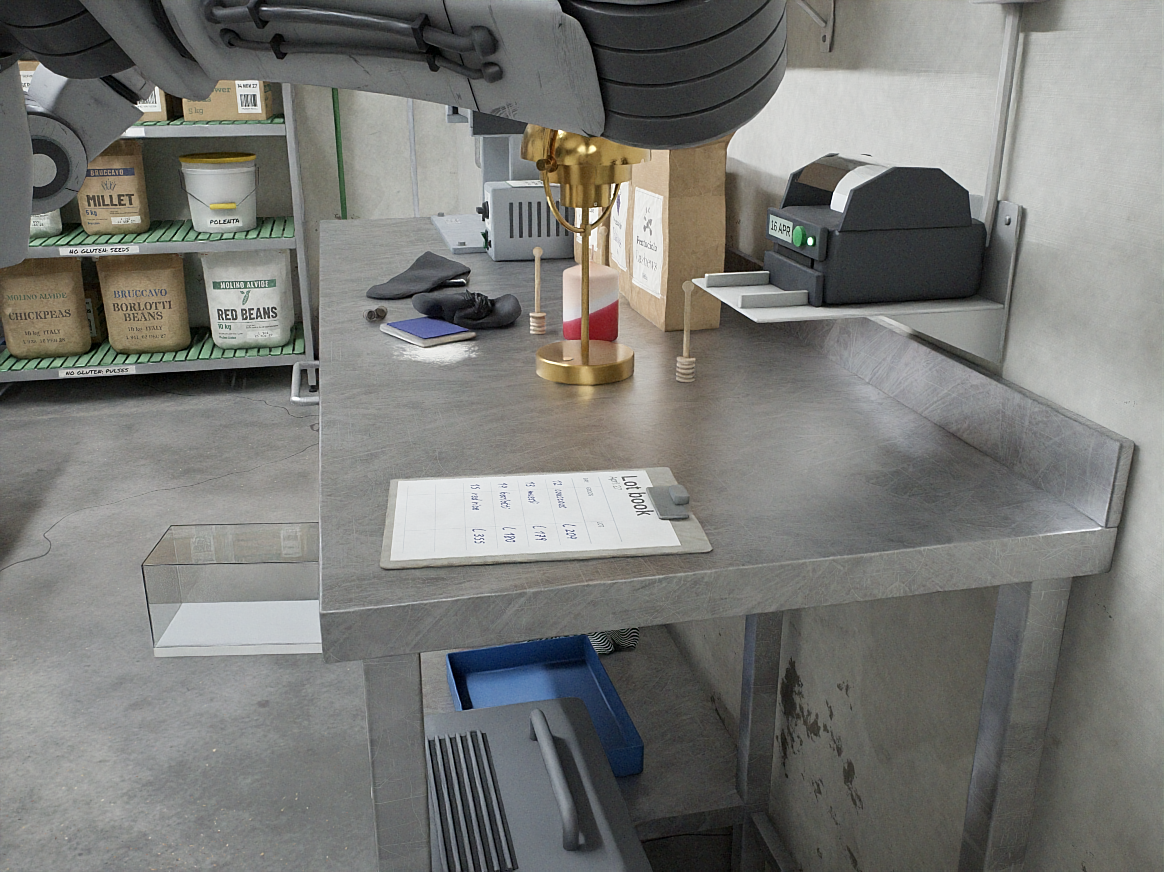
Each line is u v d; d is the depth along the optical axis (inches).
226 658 91.28
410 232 83.69
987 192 36.68
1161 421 30.55
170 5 19.15
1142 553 31.68
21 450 138.42
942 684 43.26
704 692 74.04
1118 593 32.81
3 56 24.00
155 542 112.67
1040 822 37.56
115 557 109.37
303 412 152.75
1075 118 33.11
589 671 72.98
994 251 37.21
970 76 38.29
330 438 39.61
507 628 28.79
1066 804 36.07
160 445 140.12
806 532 31.91
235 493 125.02
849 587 30.83
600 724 67.27
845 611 51.44
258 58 19.75
